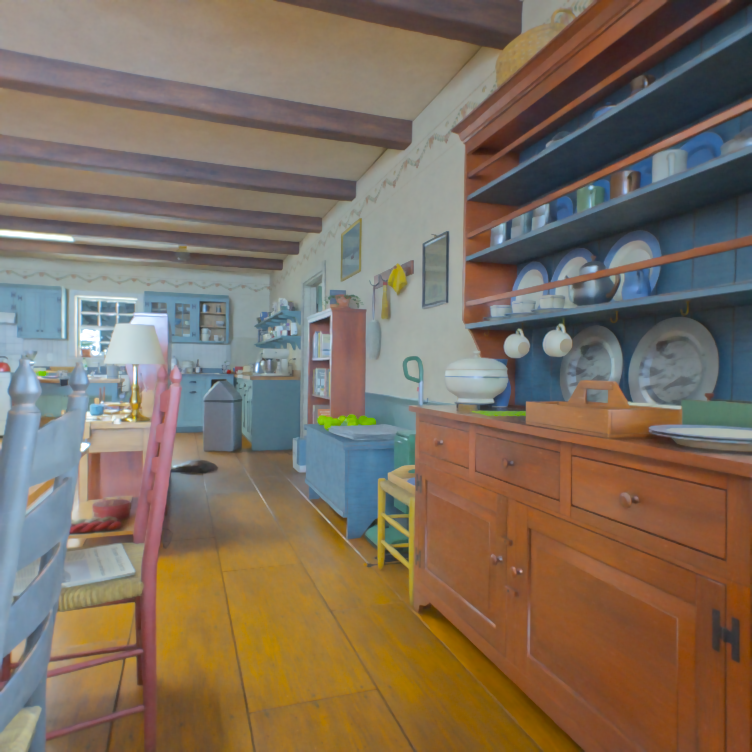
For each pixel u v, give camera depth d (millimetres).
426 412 2258
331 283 5744
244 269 9385
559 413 1489
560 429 1485
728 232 1567
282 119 3465
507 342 2141
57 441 740
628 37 1663
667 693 1181
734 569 1038
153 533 1509
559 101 2045
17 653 2058
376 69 3107
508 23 2522
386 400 4164
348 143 4112
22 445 638
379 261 4347
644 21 1533
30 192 5255
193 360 9411
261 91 3370
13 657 2030
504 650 1759
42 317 8435
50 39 2902
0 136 4089
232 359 9619
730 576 1045
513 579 1712
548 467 1549
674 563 1160
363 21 2691
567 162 1999
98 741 1581
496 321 2213
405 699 1778
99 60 3077
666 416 1366
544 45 1854
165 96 3253
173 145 4208
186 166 4486
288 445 7136
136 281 9124
